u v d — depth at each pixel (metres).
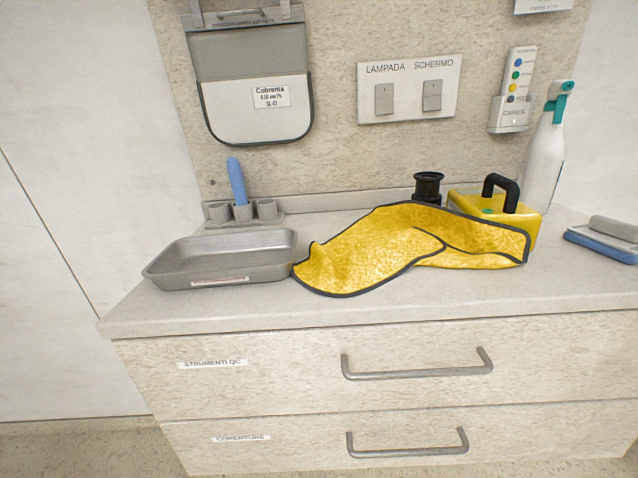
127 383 1.027
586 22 0.531
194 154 0.639
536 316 0.364
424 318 0.361
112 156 0.656
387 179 0.668
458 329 0.370
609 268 0.394
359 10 0.521
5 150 0.649
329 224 0.623
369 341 0.380
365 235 0.550
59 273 0.805
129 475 0.971
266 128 0.594
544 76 0.571
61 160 0.660
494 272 0.406
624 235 0.411
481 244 0.433
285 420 0.462
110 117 0.618
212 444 0.494
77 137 0.636
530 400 0.440
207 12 0.501
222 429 0.473
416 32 0.537
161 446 1.051
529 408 0.450
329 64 0.560
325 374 0.410
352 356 0.393
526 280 0.383
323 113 0.601
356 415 0.456
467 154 0.642
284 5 0.494
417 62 0.547
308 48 0.548
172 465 0.990
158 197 0.702
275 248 0.525
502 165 0.654
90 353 0.955
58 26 0.543
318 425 0.469
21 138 0.637
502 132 0.587
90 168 0.669
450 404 0.444
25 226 0.737
